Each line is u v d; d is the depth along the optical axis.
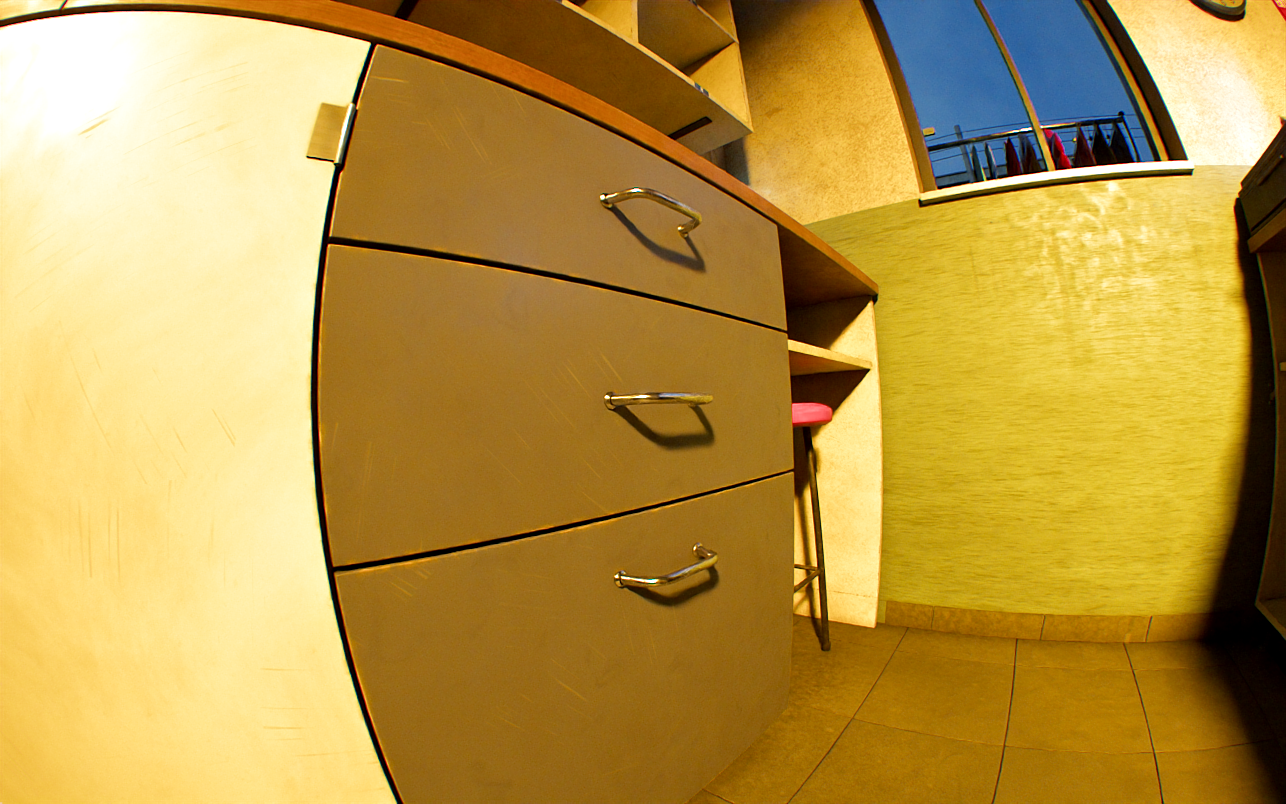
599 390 0.382
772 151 1.262
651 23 0.911
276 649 0.181
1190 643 0.479
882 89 1.000
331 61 0.197
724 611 0.508
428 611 0.261
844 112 1.089
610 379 0.392
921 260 0.999
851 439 1.115
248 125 0.165
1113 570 0.675
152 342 0.138
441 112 0.268
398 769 0.222
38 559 0.067
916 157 1.057
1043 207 0.767
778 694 0.615
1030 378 0.835
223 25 0.126
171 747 0.108
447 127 0.273
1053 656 0.698
